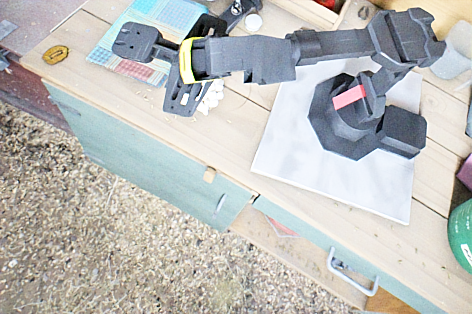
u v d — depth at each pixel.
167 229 1.584
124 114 0.914
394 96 1.111
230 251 1.604
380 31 0.652
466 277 0.947
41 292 1.420
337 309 1.616
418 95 1.136
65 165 1.602
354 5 1.261
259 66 0.537
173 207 1.623
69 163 1.602
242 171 0.915
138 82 0.951
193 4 1.072
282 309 1.565
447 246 0.968
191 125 0.934
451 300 0.914
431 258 0.944
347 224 0.924
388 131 0.993
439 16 1.215
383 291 1.445
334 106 0.962
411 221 0.970
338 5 1.228
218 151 0.922
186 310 1.489
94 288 1.452
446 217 1.002
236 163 0.920
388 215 0.944
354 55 0.626
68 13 1.110
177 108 0.593
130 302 1.461
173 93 0.608
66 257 1.475
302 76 1.059
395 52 0.642
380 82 0.857
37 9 1.094
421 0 1.199
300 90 1.037
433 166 1.058
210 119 0.953
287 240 1.549
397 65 0.636
